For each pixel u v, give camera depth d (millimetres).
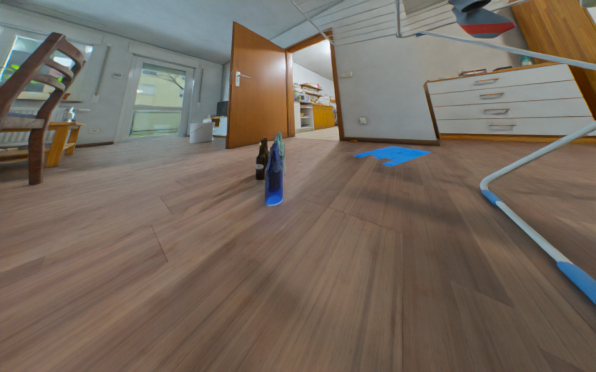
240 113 1508
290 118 2167
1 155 863
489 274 222
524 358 145
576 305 183
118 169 852
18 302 210
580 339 156
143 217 394
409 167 693
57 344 168
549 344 153
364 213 374
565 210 356
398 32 655
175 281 230
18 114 603
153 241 311
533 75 1168
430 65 1918
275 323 178
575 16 1055
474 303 189
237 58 1589
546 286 204
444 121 1439
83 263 267
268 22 2212
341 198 449
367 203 417
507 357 146
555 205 376
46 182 687
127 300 207
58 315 194
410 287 209
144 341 167
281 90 2100
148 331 175
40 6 1761
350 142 1464
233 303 199
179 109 2920
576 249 256
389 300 195
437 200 418
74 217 407
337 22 1863
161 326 179
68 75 701
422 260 247
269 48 2040
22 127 581
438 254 257
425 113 1218
